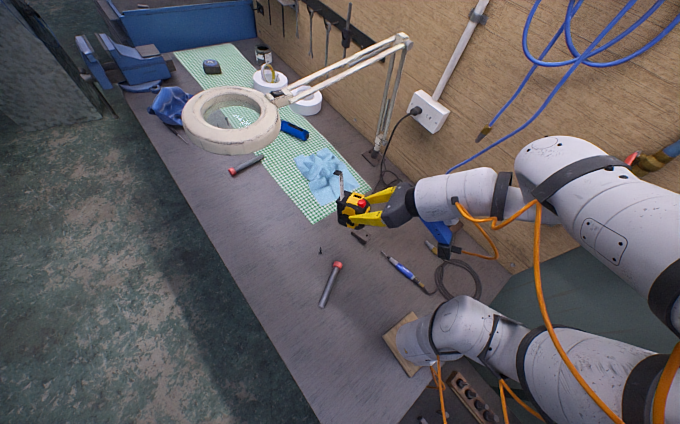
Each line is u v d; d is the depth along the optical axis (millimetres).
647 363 176
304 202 860
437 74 711
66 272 1369
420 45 709
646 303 610
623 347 200
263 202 833
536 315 878
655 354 182
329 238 803
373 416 578
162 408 1144
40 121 1789
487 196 327
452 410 728
